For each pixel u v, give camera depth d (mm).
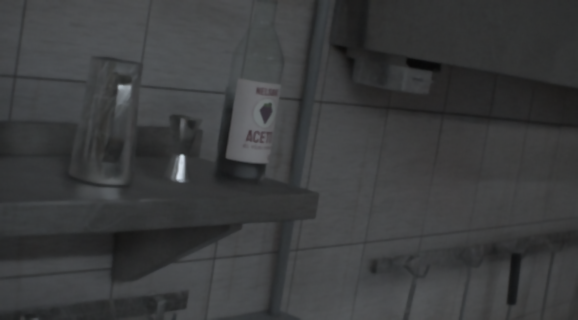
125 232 1281
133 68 1027
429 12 1447
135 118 1046
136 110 1046
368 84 1578
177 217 1041
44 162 1112
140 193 1023
